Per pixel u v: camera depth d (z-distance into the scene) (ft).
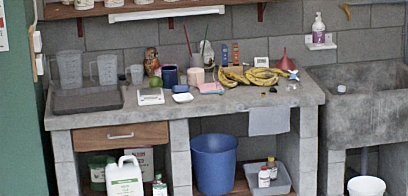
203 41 13.405
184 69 13.764
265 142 14.666
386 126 12.996
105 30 13.411
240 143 14.591
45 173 12.516
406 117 12.997
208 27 13.682
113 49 13.556
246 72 12.946
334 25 14.035
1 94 11.916
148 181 13.851
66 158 12.215
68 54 13.459
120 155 14.301
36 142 12.294
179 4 12.524
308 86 12.659
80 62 13.546
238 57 13.238
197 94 12.530
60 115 11.908
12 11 11.479
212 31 13.720
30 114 12.110
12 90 11.922
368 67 14.266
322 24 13.713
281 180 13.703
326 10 13.907
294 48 14.075
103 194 13.516
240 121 14.429
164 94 12.597
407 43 14.294
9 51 11.692
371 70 14.298
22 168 12.418
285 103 12.269
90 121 11.869
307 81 12.890
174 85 12.822
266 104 12.224
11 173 12.419
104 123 11.917
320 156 13.725
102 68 13.649
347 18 14.025
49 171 13.225
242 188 13.512
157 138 12.305
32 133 12.229
